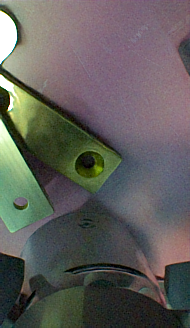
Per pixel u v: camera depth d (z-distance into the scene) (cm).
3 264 17.9
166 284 21.2
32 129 21.7
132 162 24.3
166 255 27.1
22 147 22.0
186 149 24.6
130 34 21.7
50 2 20.4
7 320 24.4
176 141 24.3
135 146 24.0
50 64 21.6
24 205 22.2
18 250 25.2
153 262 27.2
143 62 22.3
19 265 20.1
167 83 23.0
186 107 23.7
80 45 21.5
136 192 25.1
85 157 23.8
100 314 9.8
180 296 19.0
